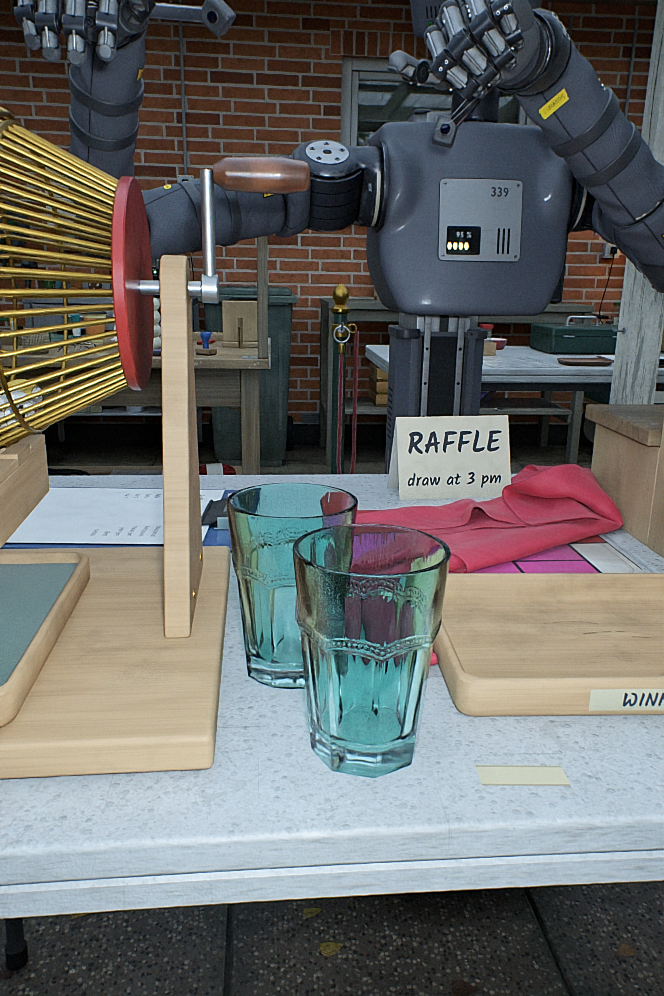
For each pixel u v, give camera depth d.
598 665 0.586
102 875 0.408
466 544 0.799
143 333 0.582
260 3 4.209
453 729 0.509
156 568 0.697
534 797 0.446
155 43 4.212
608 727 0.516
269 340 4.105
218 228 1.089
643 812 0.436
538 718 0.524
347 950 1.264
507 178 1.182
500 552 0.784
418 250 1.193
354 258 4.593
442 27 0.662
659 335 2.331
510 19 0.628
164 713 0.472
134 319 0.539
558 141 0.841
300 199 1.131
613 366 2.548
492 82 0.656
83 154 0.900
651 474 0.848
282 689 0.553
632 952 1.273
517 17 0.671
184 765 0.452
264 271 2.317
